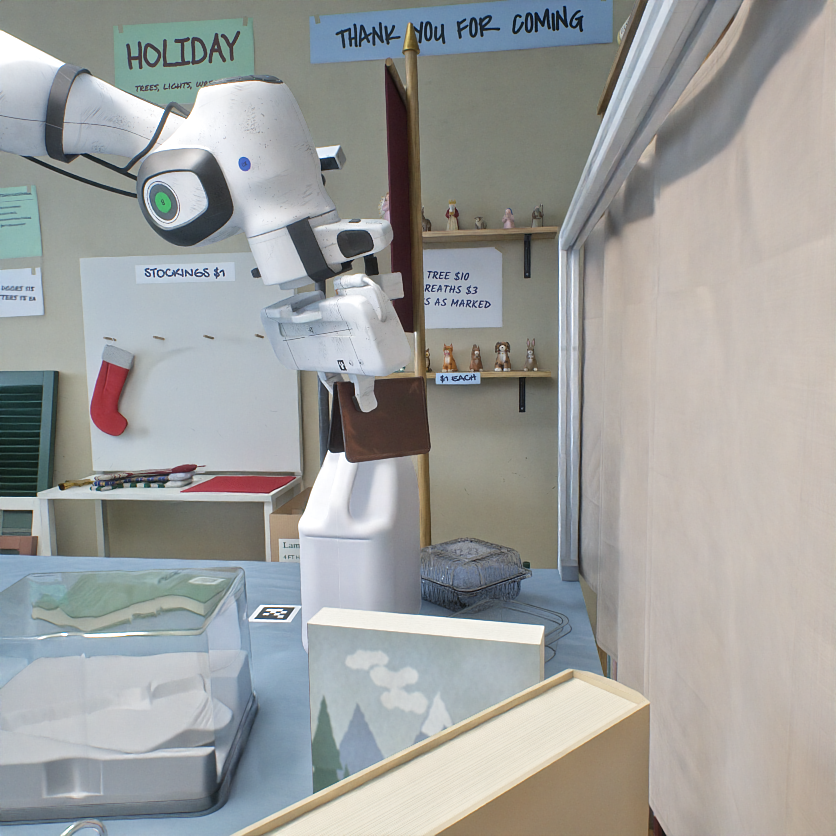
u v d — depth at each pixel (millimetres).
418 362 1582
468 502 2736
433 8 2568
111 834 555
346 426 708
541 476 2691
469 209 2625
